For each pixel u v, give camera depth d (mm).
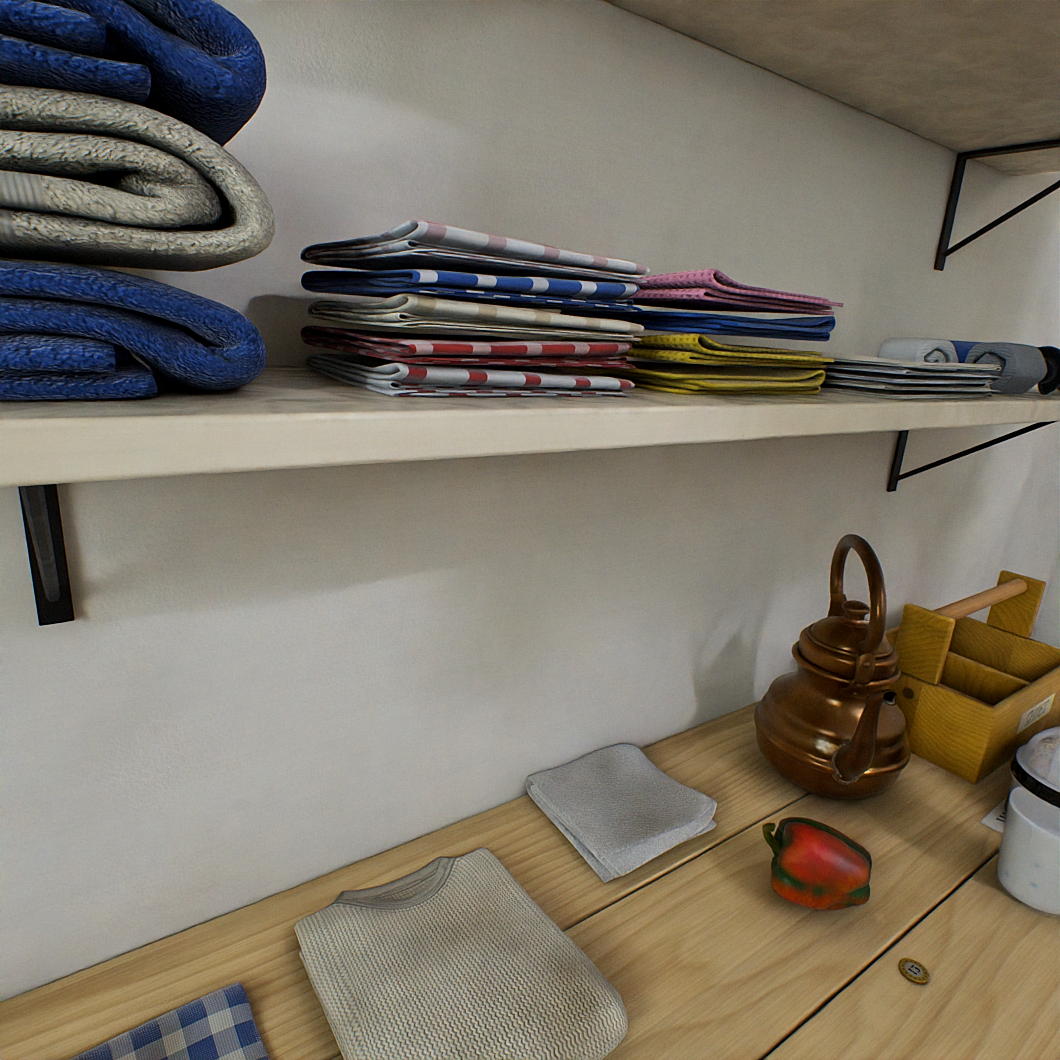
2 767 464
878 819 760
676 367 582
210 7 253
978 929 621
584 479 696
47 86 245
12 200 229
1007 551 1417
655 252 669
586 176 602
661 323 489
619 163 618
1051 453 1413
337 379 403
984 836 743
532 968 514
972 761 829
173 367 279
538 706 746
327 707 597
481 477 624
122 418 234
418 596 620
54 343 252
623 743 850
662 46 610
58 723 477
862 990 555
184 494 485
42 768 479
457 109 521
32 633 454
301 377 409
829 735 754
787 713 789
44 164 239
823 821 752
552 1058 458
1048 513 1499
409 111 502
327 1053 482
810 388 539
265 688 559
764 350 501
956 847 724
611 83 591
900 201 877
